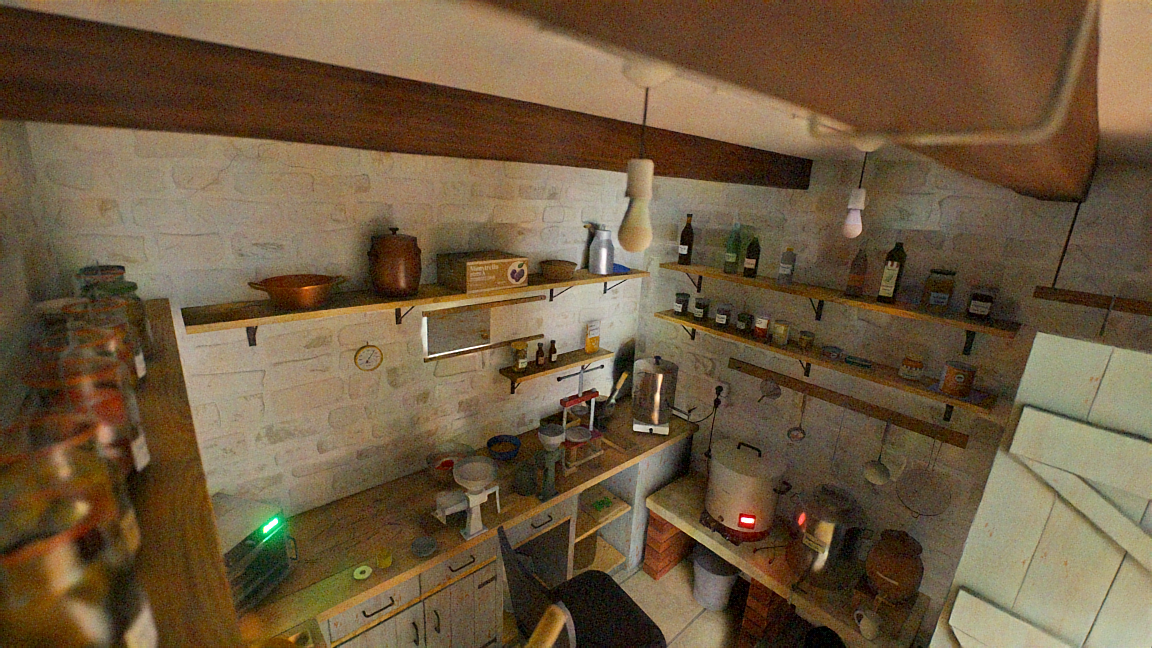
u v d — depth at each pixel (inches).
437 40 26.64
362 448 83.28
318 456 78.50
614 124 53.02
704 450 116.57
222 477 69.41
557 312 107.07
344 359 77.47
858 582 79.32
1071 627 39.61
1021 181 31.70
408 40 26.91
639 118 51.46
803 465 98.32
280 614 59.73
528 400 107.47
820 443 95.03
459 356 92.20
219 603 18.02
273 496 75.00
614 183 109.28
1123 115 33.61
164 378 36.95
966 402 69.26
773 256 96.99
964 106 10.66
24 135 47.79
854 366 82.13
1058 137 16.97
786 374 98.19
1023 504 41.23
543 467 82.09
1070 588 39.40
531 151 46.51
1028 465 40.04
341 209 71.79
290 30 25.97
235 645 16.44
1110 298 54.19
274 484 74.57
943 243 75.52
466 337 91.50
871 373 79.16
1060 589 39.91
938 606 82.92
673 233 114.50
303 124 33.25
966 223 72.86
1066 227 64.61
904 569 72.76
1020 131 10.95
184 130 29.58
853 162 83.59
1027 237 67.89
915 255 78.65
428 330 85.72
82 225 53.46
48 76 24.72
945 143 16.85
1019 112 10.87
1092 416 37.18
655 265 119.97
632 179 30.19
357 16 23.22
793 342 94.13
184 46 28.13
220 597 18.28
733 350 106.77
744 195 99.69
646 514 112.24
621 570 113.76
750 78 9.31
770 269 97.74
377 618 68.13
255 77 30.79
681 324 105.86
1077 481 37.74
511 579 62.21
